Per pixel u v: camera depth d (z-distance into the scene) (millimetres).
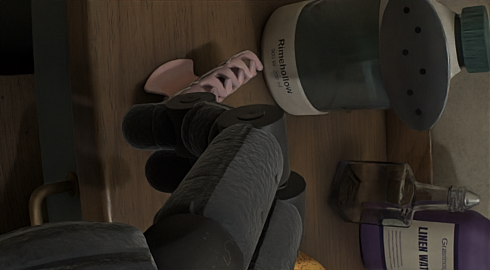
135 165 250
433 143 603
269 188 81
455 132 581
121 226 58
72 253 51
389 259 512
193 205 65
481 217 453
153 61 261
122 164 242
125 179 243
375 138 581
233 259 59
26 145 797
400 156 607
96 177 234
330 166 462
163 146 122
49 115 339
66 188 313
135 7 249
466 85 564
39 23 339
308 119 421
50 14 325
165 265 55
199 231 59
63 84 319
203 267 56
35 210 292
